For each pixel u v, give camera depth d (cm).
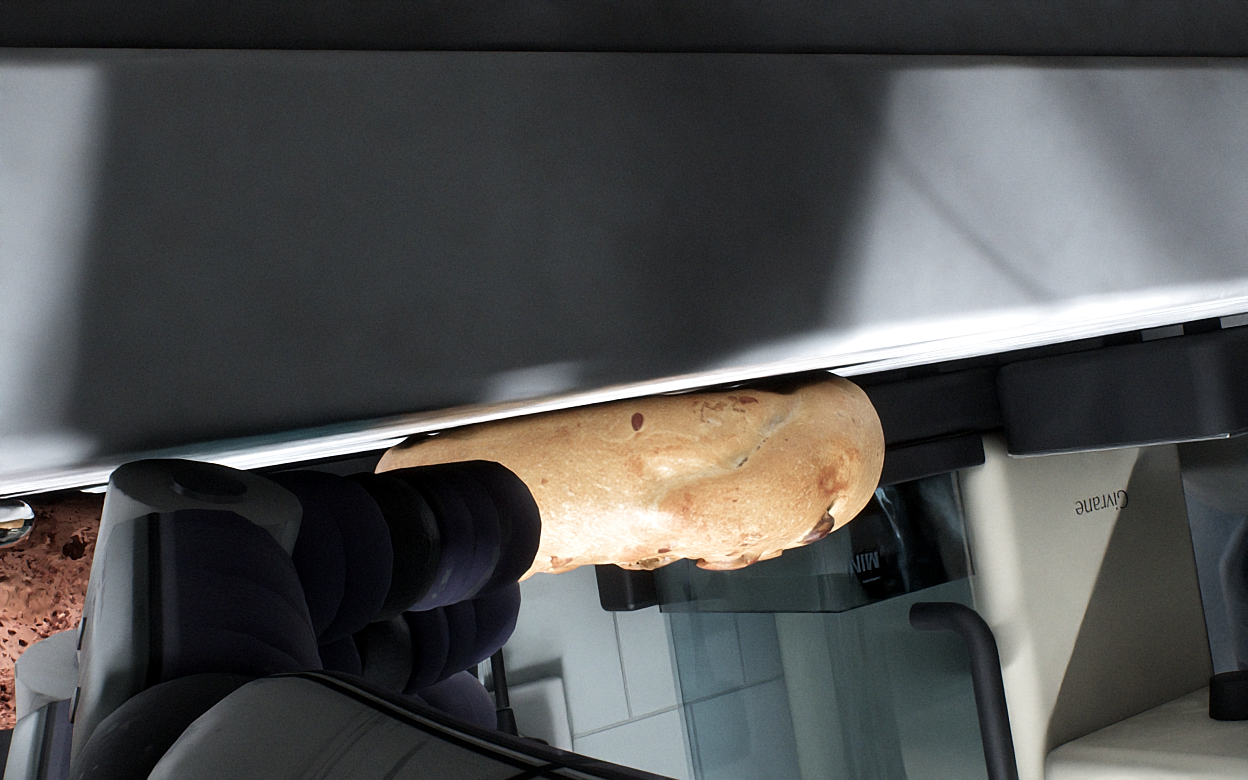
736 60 15.1
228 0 13.7
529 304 13.4
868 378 90.3
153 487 11.2
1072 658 69.6
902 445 65.4
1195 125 19.1
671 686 80.0
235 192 12.0
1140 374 61.8
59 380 11.1
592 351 13.7
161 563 9.9
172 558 10.0
